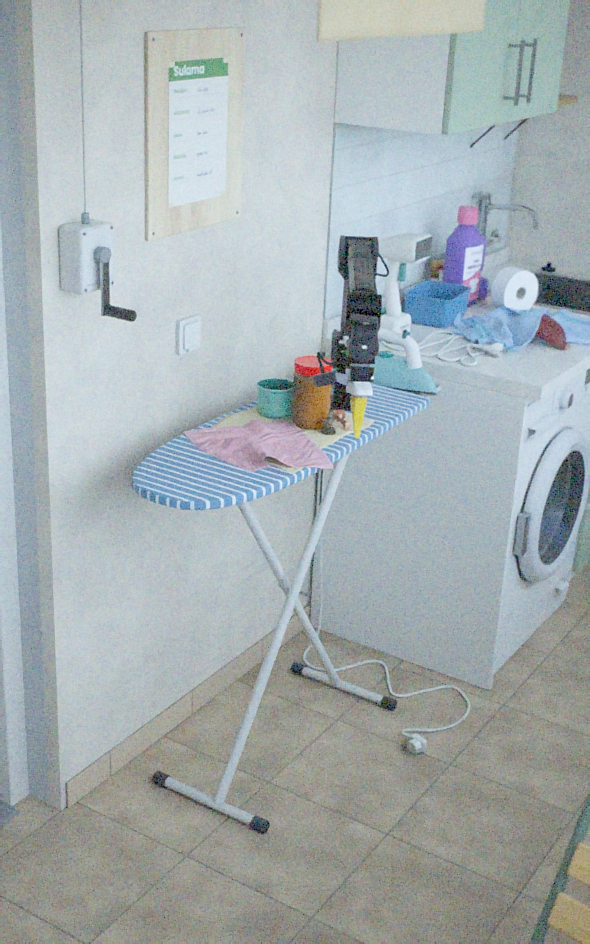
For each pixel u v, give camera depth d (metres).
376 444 3.396
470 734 3.254
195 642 3.226
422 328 3.507
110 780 3.016
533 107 3.397
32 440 2.562
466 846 2.846
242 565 3.331
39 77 2.267
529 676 3.528
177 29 2.558
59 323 2.479
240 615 3.390
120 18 2.408
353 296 2.461
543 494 3.325
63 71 2.314
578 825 1.742
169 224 2.679
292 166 3.051
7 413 2.563
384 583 3.530
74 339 2.529
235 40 2.714
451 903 2.673
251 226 2.965
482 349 3.306
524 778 3.089
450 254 3.680
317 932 2.579
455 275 3.689
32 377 2.504
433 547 3.400
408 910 2.649
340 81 3.114
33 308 2.442
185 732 3.212
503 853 2.829
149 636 3.036
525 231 4.258
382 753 3.162
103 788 2.987
